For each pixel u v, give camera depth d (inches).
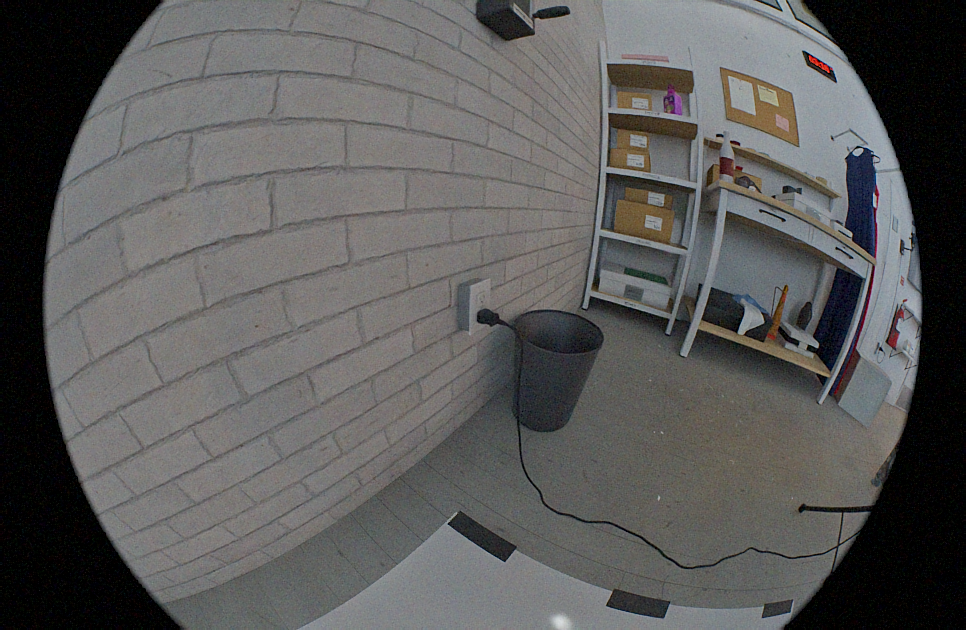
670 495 17.42
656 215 46.63
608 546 14.13
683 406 29.68
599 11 34.44
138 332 3.67
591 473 22.17
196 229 5.81
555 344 32.37
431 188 16.40
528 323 30.73
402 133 13.05
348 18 6.59
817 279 26.24
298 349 11.66
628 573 11.02
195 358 6.60
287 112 7.37
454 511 18.61
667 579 8.96
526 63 19.73
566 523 17.15
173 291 5.33
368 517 16.66
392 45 9.56
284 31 4.62
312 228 10.81
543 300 39.54
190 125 3.66
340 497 15.60
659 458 22.34
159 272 4.53
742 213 27.44
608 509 17.82
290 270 10.42
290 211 9.55
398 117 12.37
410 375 19.75
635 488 19.42
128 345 3.09
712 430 24.08
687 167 46.50
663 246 46.13
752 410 24.92
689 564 9.34
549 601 10.14
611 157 48.07
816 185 18.27
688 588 7.01
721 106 32.51
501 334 30.79
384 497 19.02
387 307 16.31
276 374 10.68
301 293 11.22
